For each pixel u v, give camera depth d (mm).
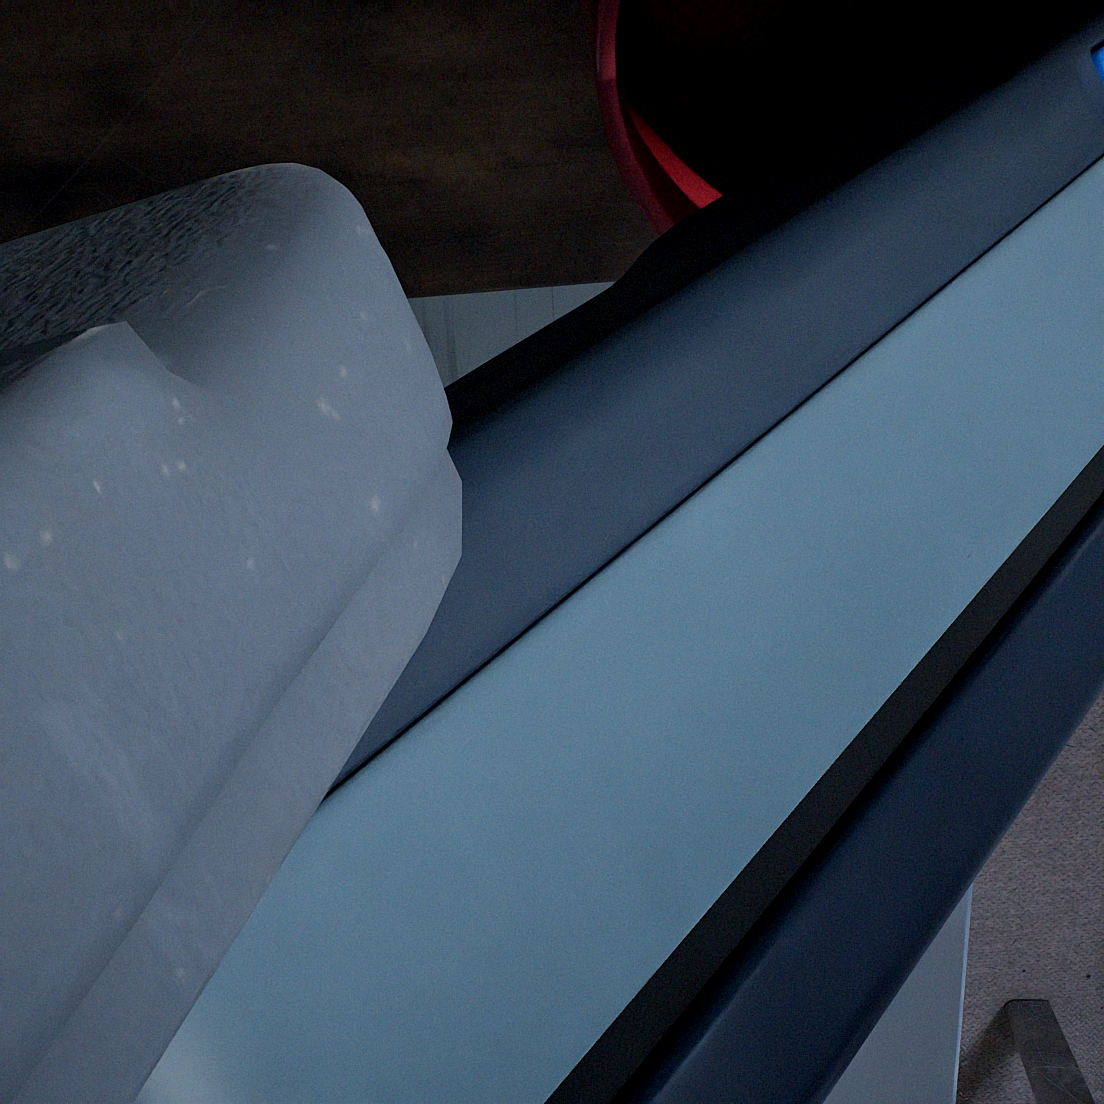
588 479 78
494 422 77
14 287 57
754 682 81
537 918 68
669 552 80
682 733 77
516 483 75
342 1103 60
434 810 66
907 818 86
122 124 346
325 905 62
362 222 54
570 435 78
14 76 341
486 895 67
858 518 91
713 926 76
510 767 70
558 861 70
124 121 345
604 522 78
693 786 76
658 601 78
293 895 61
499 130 348
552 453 77
